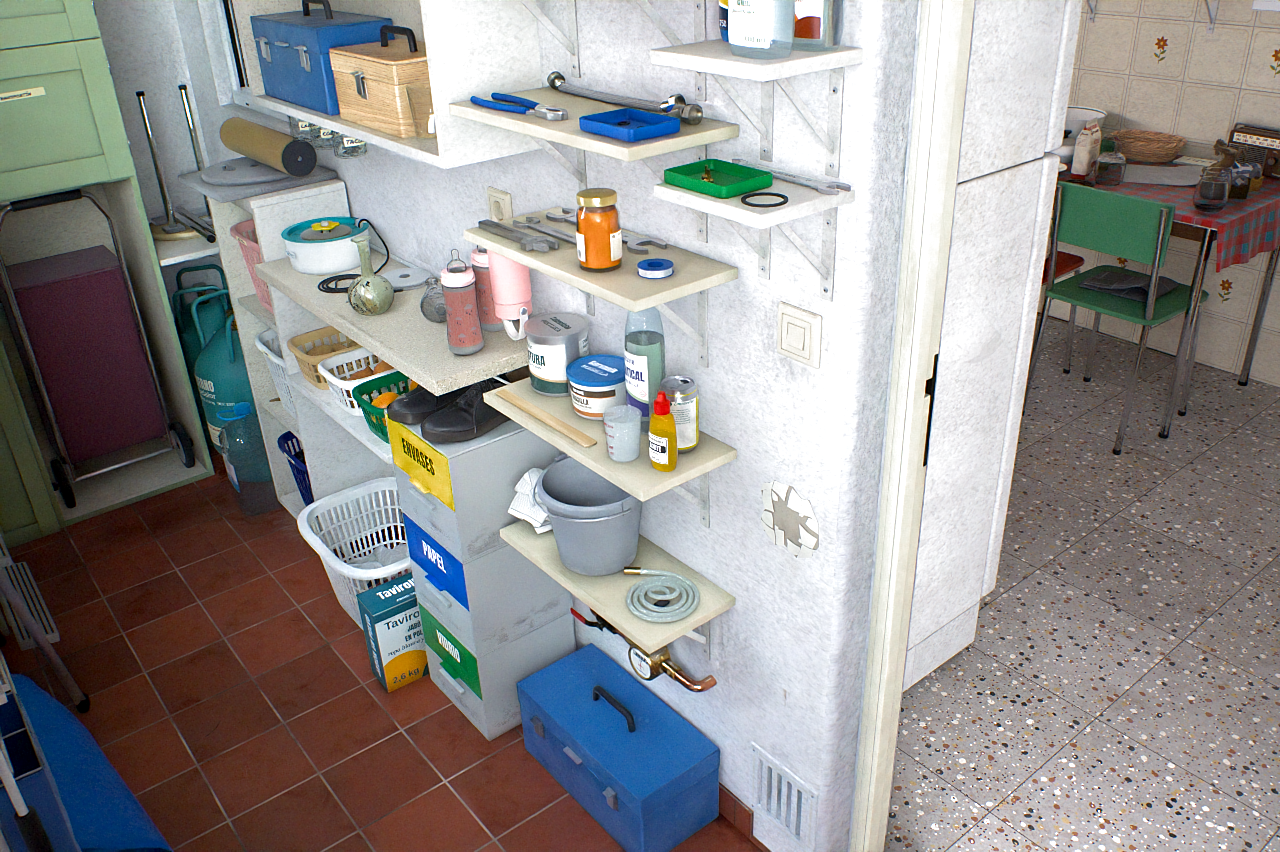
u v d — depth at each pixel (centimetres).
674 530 191.3
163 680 251.5
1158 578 272.7
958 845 200.6
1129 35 369.3
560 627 231.5
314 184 255.4
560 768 214.9
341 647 260.3
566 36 168.6
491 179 202.4
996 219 189.9
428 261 236.6
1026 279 205.7
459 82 168.4
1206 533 290.0
